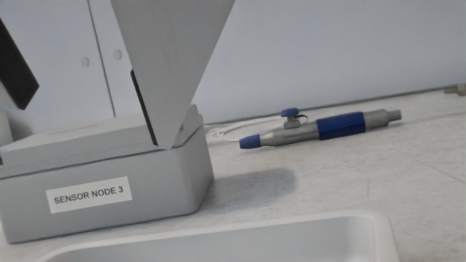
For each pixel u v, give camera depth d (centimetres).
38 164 30.6
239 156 43.8
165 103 12.4
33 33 71.7
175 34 10.0
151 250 20.6
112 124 33.1
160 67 11.2
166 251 20.4
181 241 20.3
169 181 29.9
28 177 30.8
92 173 30.3
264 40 62.2
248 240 19.7
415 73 57.8
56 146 30.3
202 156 34.6
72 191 30.6
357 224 18.6
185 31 9.9
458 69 56.4
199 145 34.3
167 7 9.5
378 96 59.3
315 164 35.9
